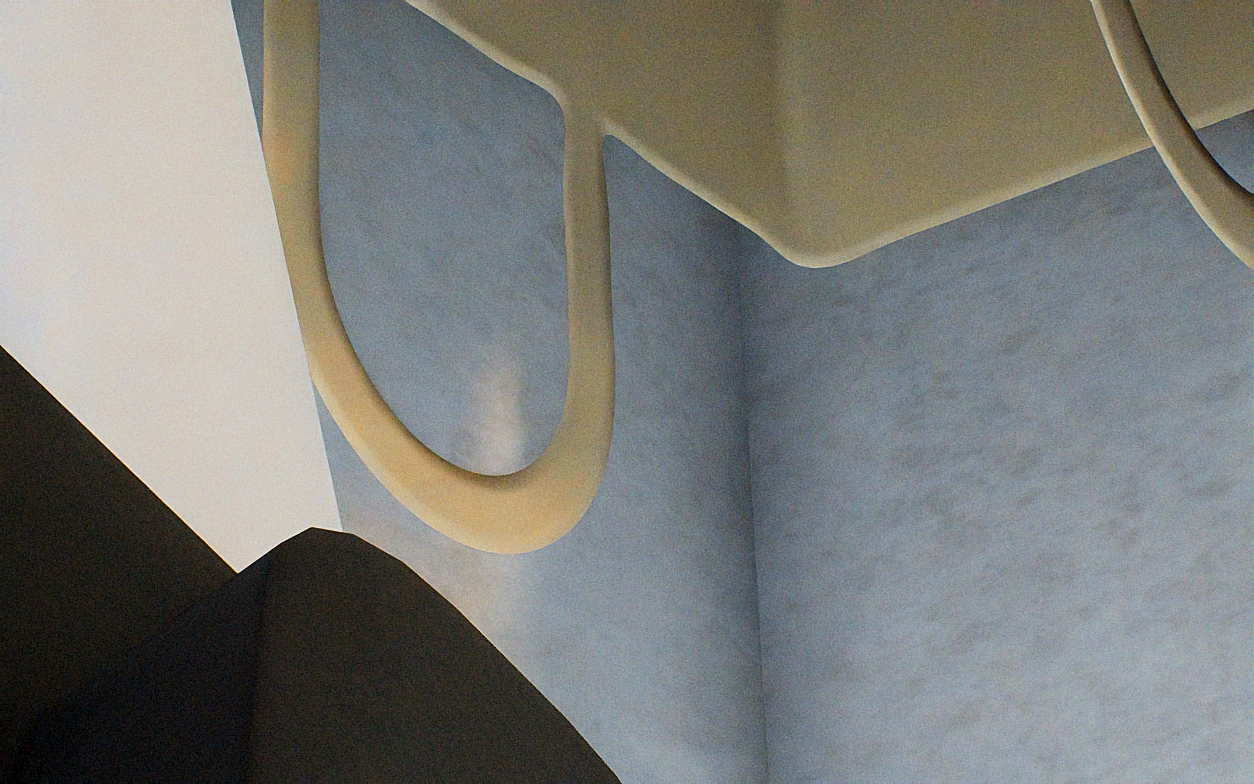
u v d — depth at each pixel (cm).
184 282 12.2
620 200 100.2
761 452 101.8
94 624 8.1
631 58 77.1
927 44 81.4
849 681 97.1
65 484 8.4
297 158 65.5
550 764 7.9
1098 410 95.2
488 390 91.7
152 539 8.6
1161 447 93.6
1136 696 91.4
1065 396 96.0
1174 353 94.4
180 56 13.7
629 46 77.2
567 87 74.4
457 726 7.6
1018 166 78.6
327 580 7.5
